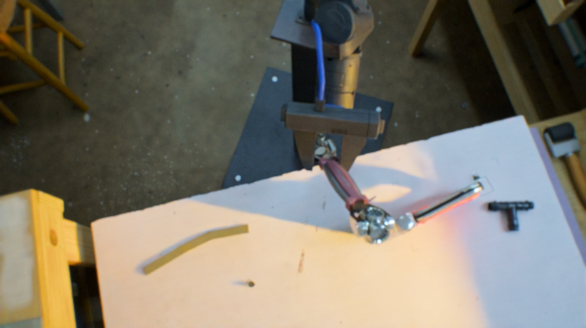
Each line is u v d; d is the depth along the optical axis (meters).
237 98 1.842
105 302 0.776
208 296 0.778
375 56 1.891
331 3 0.583
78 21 1.950
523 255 0.793
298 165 1.748
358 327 0.762
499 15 1.313
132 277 0.788
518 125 0.862
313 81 1.138
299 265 0.791
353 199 0.607
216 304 0.774
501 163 0.841
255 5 1.965
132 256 0.798
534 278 0.782
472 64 1.878
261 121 1.800
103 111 1.831
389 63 1.882
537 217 0.812
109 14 1.959
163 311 0.772
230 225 0.812
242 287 0.782
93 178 1.753
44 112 1.832
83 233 0.849
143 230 0.811
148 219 0.816
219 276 0.788
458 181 0.832
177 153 1.779
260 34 1.924
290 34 0.929
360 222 0.561
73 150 1.785
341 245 0.801
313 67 1.069
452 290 0.778
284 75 1.856
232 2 1.970
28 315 0.614
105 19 1.952
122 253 0.800
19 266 0.632
